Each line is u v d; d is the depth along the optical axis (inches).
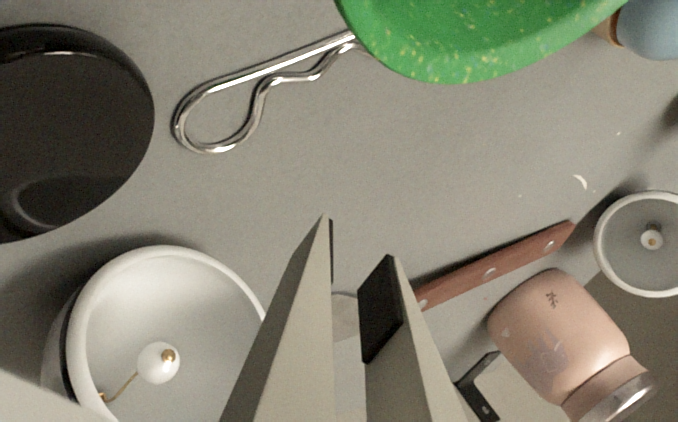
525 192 17.37
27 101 7.20
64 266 10.08
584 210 20.80
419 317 6.22
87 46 7.19
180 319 11.72
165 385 11.82
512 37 4.72
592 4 4.83
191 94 8.85
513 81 13.08
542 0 4.88
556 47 4.86
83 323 8.97
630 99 16.60
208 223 11.16
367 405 5.83
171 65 8.44
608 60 14.53
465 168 14.64
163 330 11.81
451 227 16.51
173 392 11.73
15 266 9.55
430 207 15.11
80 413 2.04
